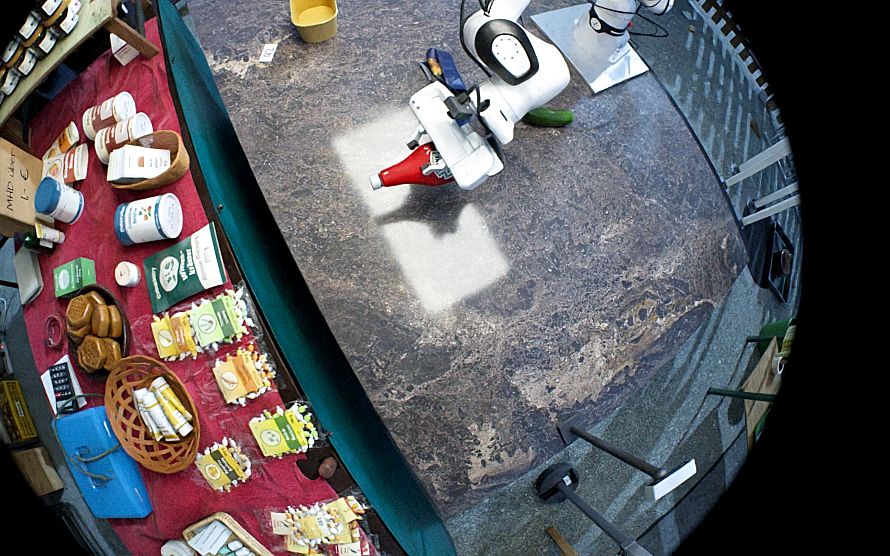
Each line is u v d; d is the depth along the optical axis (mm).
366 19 951
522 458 735
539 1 962
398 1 963
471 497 722
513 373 774
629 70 893
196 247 758
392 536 680
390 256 828
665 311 780
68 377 730
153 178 743
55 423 634
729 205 826
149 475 686
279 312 917
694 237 810
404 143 874
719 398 1381
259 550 622
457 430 756
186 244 762
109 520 663
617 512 1312
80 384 745
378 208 848
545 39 929
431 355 788
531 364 776
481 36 502
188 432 676
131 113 860
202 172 826
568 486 1316
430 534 970
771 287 1445
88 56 954
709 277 787
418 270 821
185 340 734
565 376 767
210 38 966
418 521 948
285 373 749
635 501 1314
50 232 757
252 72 930
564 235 825
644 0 584
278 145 884
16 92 592
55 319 779
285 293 1094
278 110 903
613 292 796
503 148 866
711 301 775
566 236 824
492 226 833
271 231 1366
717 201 827
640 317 781
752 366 1390
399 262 826
